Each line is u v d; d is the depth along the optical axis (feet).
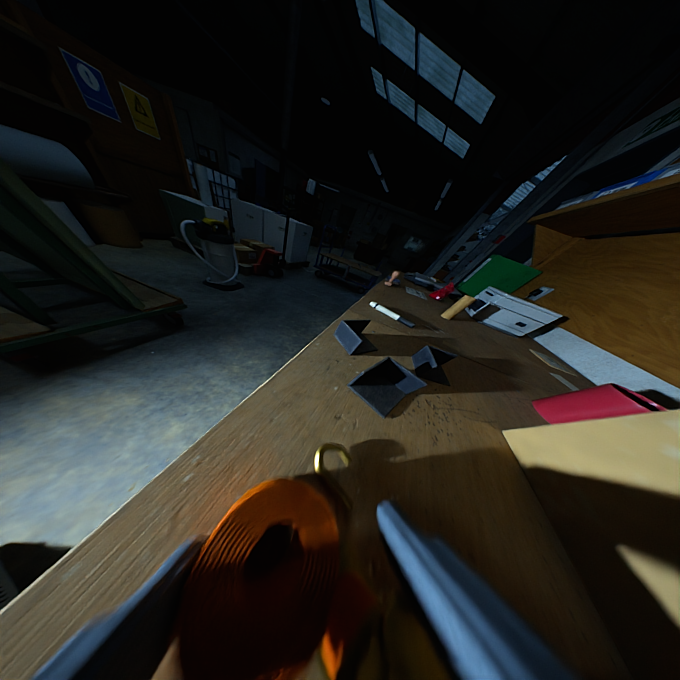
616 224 1.986
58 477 1.752
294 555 0.251
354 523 0.338
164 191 5.879
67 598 0.208
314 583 0.209
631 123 3.894
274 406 0.479
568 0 6.085
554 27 7.080
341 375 0.659
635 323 1.567
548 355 1.939
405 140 20.320
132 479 1.890
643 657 0.293
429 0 7.966
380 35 11.752
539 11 6.955
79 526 1.574
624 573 0.343
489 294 2.140
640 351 1.432
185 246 7.349
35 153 3.810
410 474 0.445
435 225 24.866
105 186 5.327
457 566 0.167
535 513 0.464
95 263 2.220
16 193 1.580
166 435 2.278
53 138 4.374
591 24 6.501
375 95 17.304
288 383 0.555
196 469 0.331
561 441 0.525
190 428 2.419
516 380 1.123
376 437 0.499
